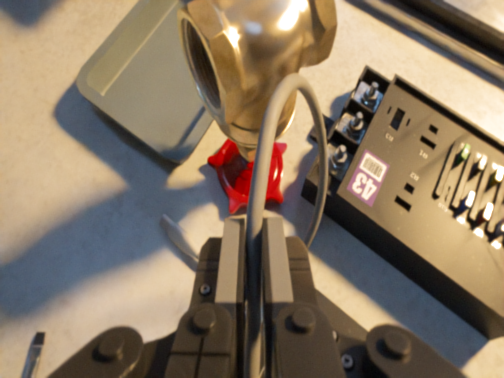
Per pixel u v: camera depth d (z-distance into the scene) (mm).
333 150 299
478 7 376
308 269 102
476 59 356
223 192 304
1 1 372
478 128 294
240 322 87
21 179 302
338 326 233
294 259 106
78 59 348
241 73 175
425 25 364
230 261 98
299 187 308
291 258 106
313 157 319
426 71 358
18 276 273
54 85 337
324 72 353
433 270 256
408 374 68
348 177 279
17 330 259
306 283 97
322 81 349
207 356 72
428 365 69
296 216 298
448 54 367
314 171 293
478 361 263
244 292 103
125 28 331
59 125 321
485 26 347
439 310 275
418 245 261
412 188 279
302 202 303
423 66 360
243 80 178
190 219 294
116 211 294
